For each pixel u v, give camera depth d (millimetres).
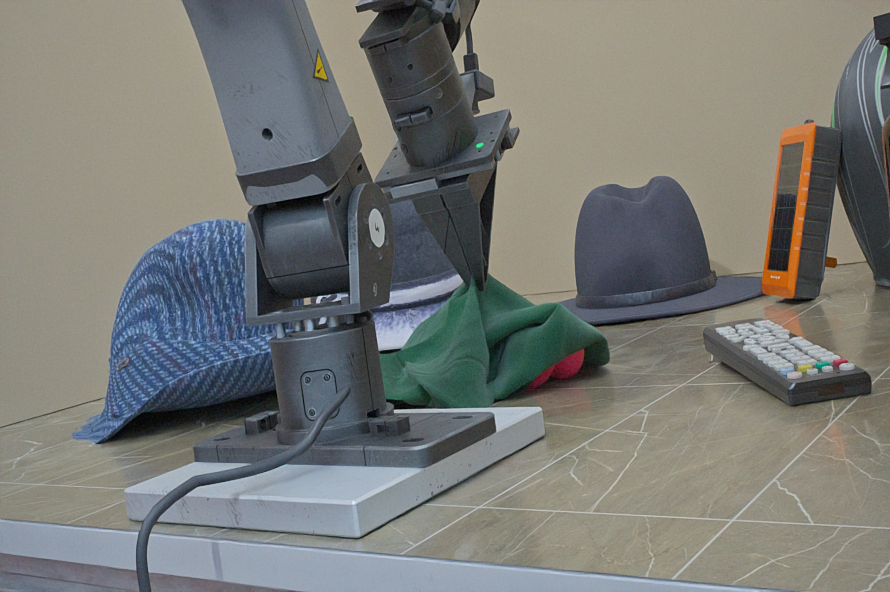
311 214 585
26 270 1104
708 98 1359
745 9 1314
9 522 649
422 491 528
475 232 805
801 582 356
